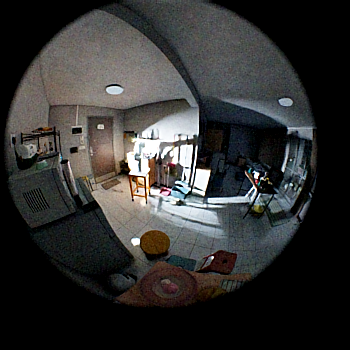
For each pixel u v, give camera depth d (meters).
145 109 2.402
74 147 1.634
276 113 0.775
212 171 3.281
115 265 0.327
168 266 0.266
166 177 2.423
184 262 0.387
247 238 0.536
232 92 1.013
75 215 0.233
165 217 1.450
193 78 0.947
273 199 0.955
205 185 1.905
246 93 0.842
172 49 0.462
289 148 0.843
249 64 0.291
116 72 0.774
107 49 0.351
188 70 0.782
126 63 0.639
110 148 2.677
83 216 0.258
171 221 1.350
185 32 0.238
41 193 0.105
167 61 0.476
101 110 2.153
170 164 2.209
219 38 0.194
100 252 0.267
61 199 0.193
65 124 1.319
